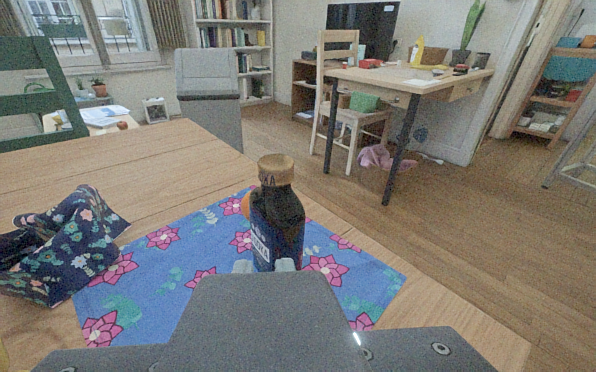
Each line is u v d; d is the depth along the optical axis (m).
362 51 2.155
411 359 0.063
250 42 3.317
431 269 1.219
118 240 0.327
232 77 1.491
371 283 0.279
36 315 0.243
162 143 0.584
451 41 1.898
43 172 0.466
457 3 1.799
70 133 0.763
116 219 0.340
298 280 0.059
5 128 2.258
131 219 0.361
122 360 0.063
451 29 1.874
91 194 0.302
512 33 1.629
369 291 0.270
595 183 1.924
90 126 1.620
